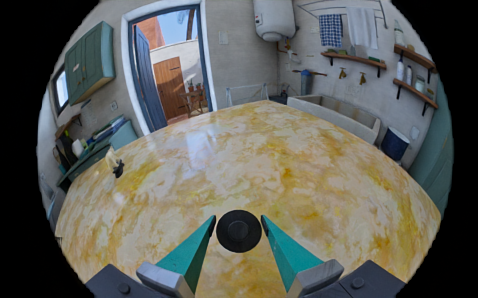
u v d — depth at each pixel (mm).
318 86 999
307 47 845
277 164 282
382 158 238
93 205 144
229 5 615
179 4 455
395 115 376
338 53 610
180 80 3031
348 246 103
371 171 211
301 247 57
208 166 295
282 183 236
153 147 404
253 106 695
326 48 680
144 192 224
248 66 1185
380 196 146
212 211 195
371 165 228
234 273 108
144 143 448
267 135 397
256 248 139
